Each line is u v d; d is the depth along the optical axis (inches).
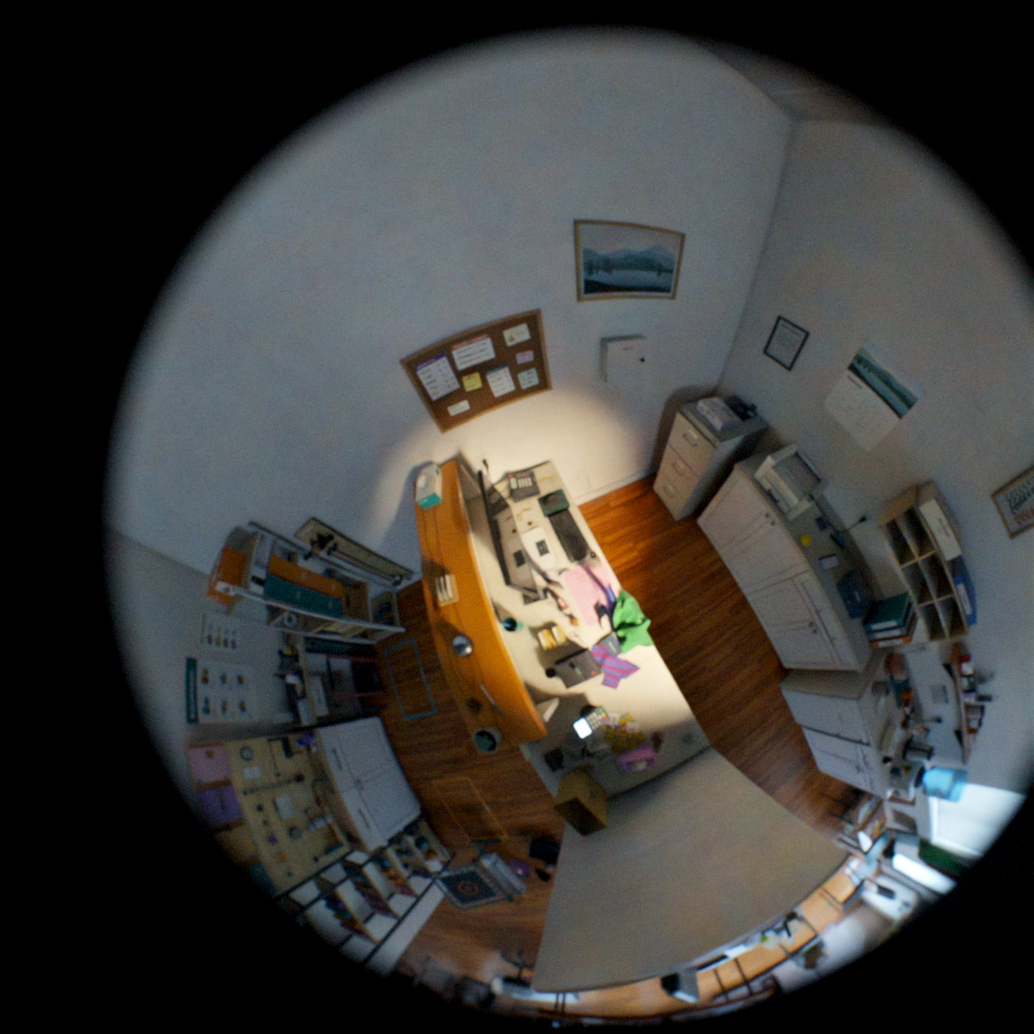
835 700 32.18
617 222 17.11
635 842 13.77
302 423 16.76
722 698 56.64
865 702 23.68
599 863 10.84
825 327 24.66
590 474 75.70
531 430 50.00
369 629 58.06
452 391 32.37
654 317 36.62
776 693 55.13
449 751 45.38
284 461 17.25
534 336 31.56
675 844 11.51
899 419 19.78
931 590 15.34
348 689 44.78
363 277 9.40
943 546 13.25
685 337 43.58
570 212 14.46
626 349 39.03
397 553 56.18
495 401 38.97
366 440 28.35
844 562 40.09
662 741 31.41
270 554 19.48
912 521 21.40
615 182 10.82
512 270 20.16
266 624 17.58
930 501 14.86
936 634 13.62
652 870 8.24
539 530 49.93
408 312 17.58
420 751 43.08
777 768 40.90
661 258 24.66
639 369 44.79
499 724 22.95
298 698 19.77
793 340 33.23
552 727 32.74
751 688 57.16
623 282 27.86
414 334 20.82
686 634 66.90
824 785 31.06
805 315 26.81
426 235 9.87
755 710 53.35
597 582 45.52
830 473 41.22
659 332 40.42
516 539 41.38
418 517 36.88
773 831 7.35
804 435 44.29
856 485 35.13
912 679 20.08
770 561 53.12
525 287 23.44
